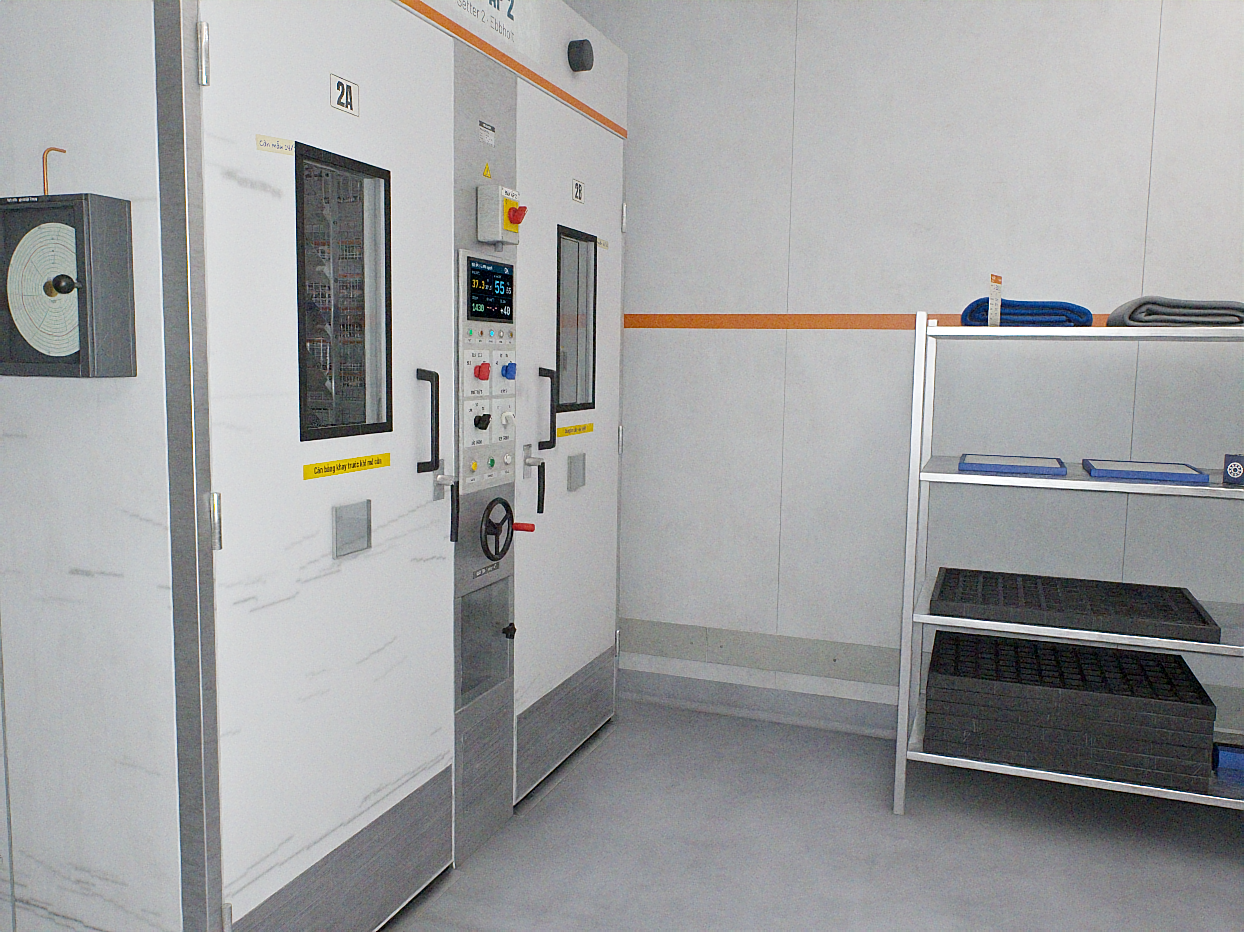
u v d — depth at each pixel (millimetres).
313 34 1909
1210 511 3157
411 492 2314
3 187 1778
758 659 3725
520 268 2778
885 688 3574
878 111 3402
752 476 3677
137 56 1644
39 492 1816
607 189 3353
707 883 2557
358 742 2167
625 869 2620
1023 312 2861
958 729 2904
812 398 3572
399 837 2339
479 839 2723
